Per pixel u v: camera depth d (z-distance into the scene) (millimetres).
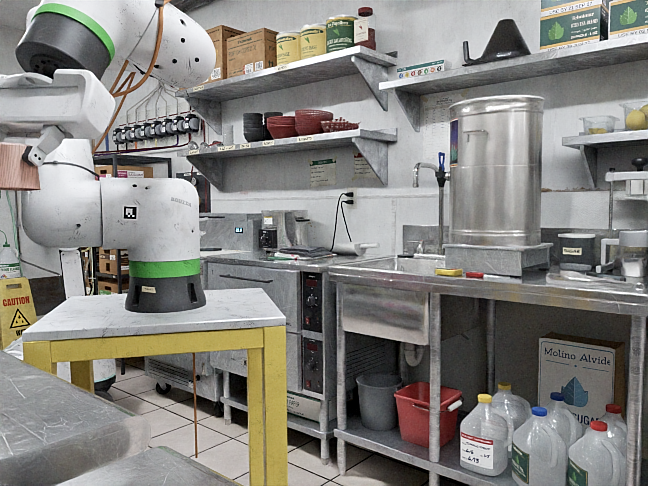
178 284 1016
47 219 925
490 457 1815
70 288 2848
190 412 2936
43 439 522
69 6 678
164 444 2543
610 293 1491
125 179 1005
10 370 744
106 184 975
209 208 3572
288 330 2324
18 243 4174
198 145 3595
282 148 2871
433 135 2462
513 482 1785
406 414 2077
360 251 2610
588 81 2024
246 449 2484
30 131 669
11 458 488
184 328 914
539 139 1835
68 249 2783
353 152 2766
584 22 1829
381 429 2195
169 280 1008
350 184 2796
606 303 1501
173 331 910
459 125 1906
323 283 2215
